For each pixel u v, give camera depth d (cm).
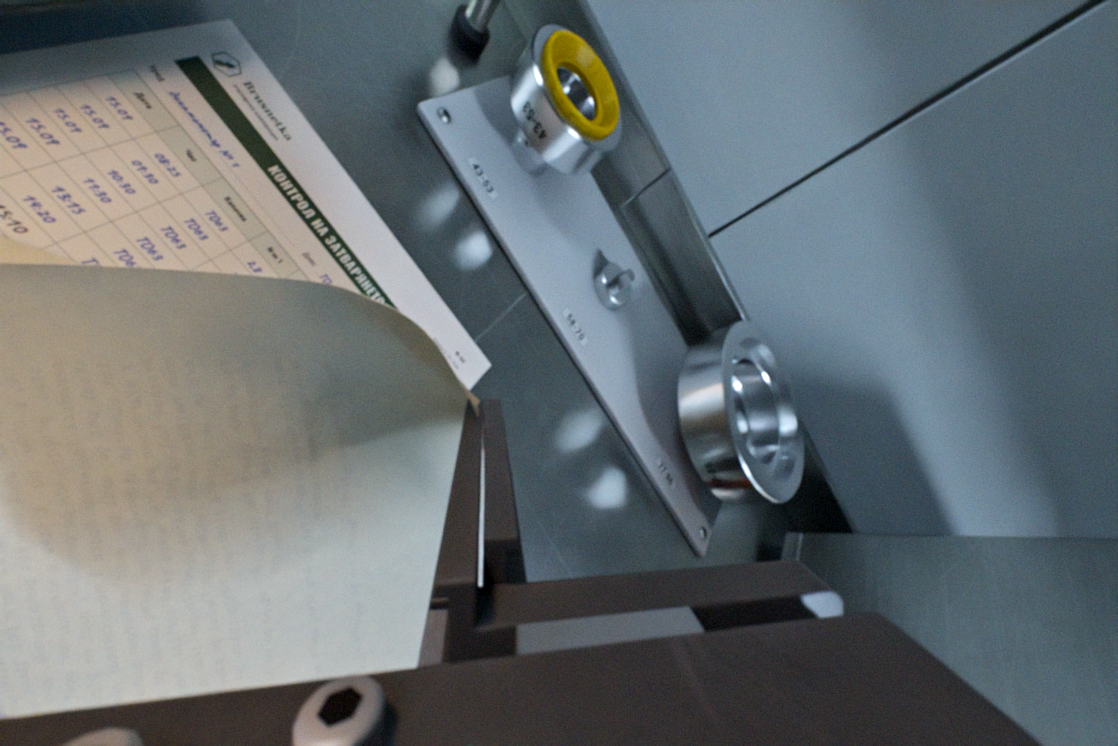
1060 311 28.6
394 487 13.7
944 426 36.6
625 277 32.5
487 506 6.1
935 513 41.3
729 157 35.0
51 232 15.4
